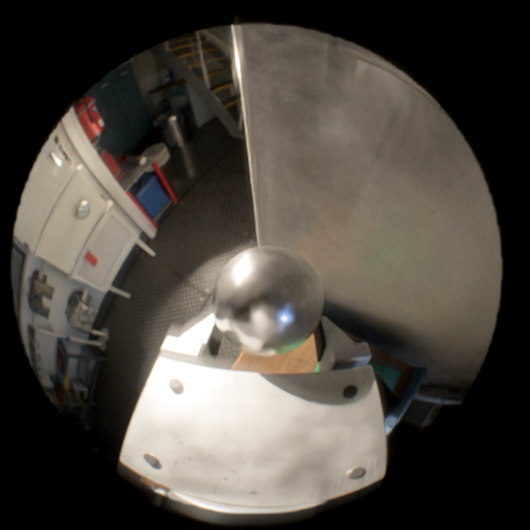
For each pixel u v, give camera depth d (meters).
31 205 0.200
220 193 1.513
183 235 1.407
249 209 1.443
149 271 1.331
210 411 0.055
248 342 0.076
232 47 0.844
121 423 0.880
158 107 1.742
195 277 1.296
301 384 0.066
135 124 1.643
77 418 0.709
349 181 0.127
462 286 0.100
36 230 0.302
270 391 0.064
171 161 1.736
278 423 0.051
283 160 0.147
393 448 0.623
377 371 0.302
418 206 0.097
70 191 0.451
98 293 1.099
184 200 1.519
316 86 0.066
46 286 0.475
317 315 0.084
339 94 0.064
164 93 1.586
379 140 0.078
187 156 1.735
